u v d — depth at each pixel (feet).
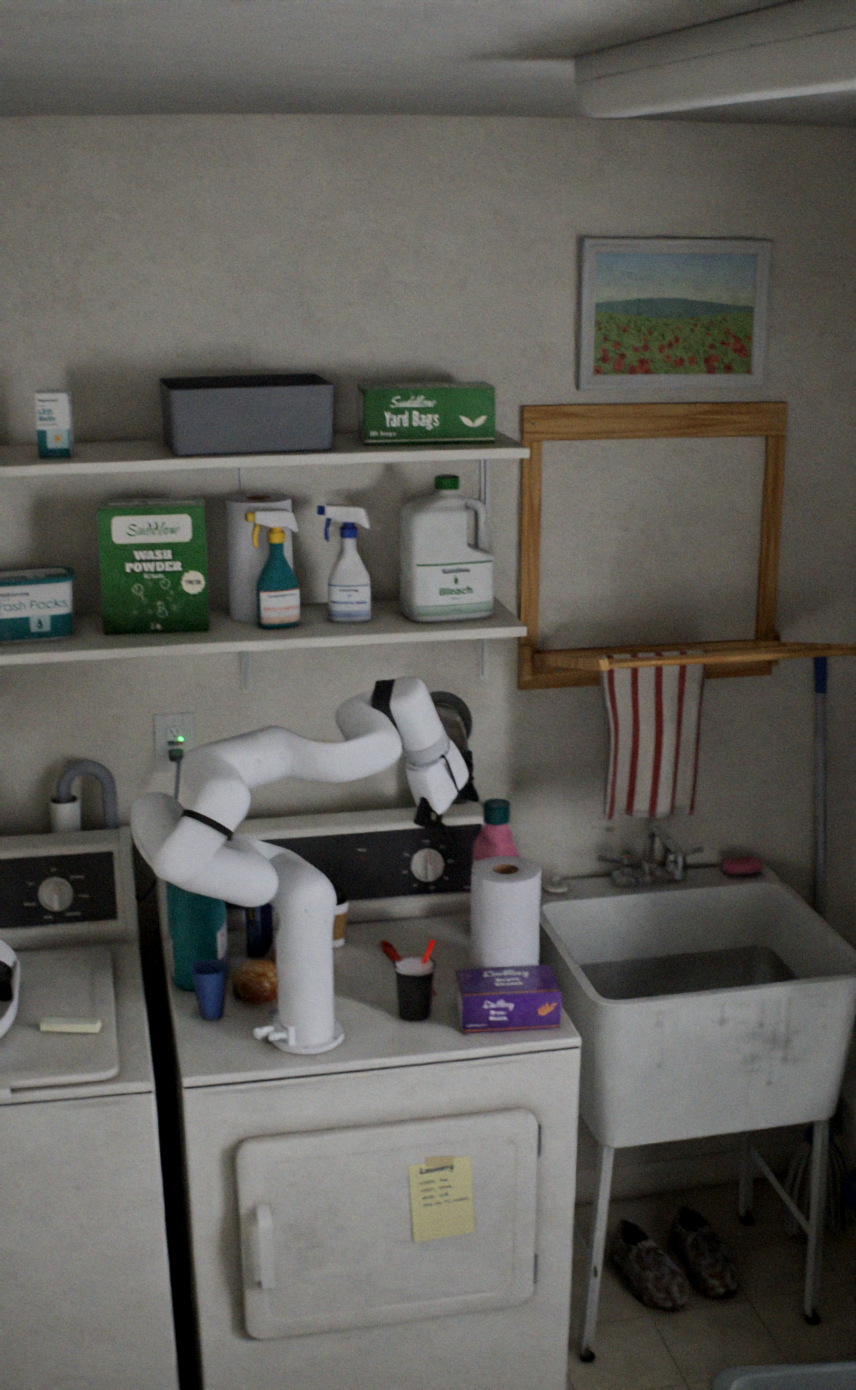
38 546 10.365
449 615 10.382
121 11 4.287
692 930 11.690
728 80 4.434
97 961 9.973
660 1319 11.366
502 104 8.855
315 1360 9.540
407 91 7.788
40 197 9.734
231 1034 9.263
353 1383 9.652
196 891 8.532
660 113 9.543
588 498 11.076
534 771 11.589
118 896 10.378
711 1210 12.643
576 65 5.712
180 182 9.891
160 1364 9.316
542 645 11.320
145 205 9.886
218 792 8.007
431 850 10.775
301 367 10.396
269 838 10.563
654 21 4.561
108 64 6.000
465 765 8.996
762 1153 13.001
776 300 10.947
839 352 11.156
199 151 9.859
